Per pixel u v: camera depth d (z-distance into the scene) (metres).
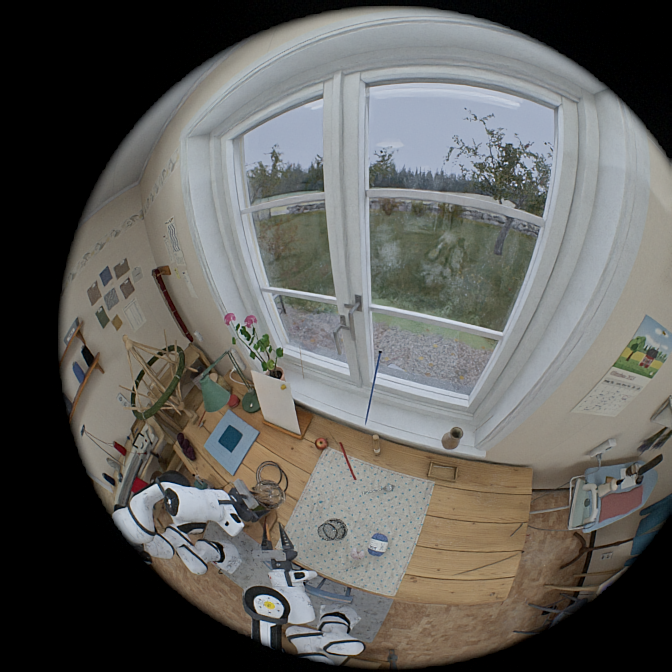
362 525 0.586
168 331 1.039
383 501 0.674
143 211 0.438
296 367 0.981
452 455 0.861
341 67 0.137
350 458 0.819
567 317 0.324
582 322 0.275
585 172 0.164
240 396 1.008
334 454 0.828
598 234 0.203
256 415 0.932
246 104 0.186
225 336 0.861
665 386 0.197
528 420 0.518
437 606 0.458
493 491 0.673
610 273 0.193
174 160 0.222
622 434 0.405
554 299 0.366
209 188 0.395
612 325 0.246
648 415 0.288
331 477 0.743
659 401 0.232
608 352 0.281
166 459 0.854
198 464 0.624
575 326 0.292
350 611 0.253
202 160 0.294
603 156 0.103
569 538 0.618
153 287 0.806
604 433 0.441
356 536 0.545
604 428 0.425
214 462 0.668
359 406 0.885
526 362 0.499
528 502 0.591
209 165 0.335
